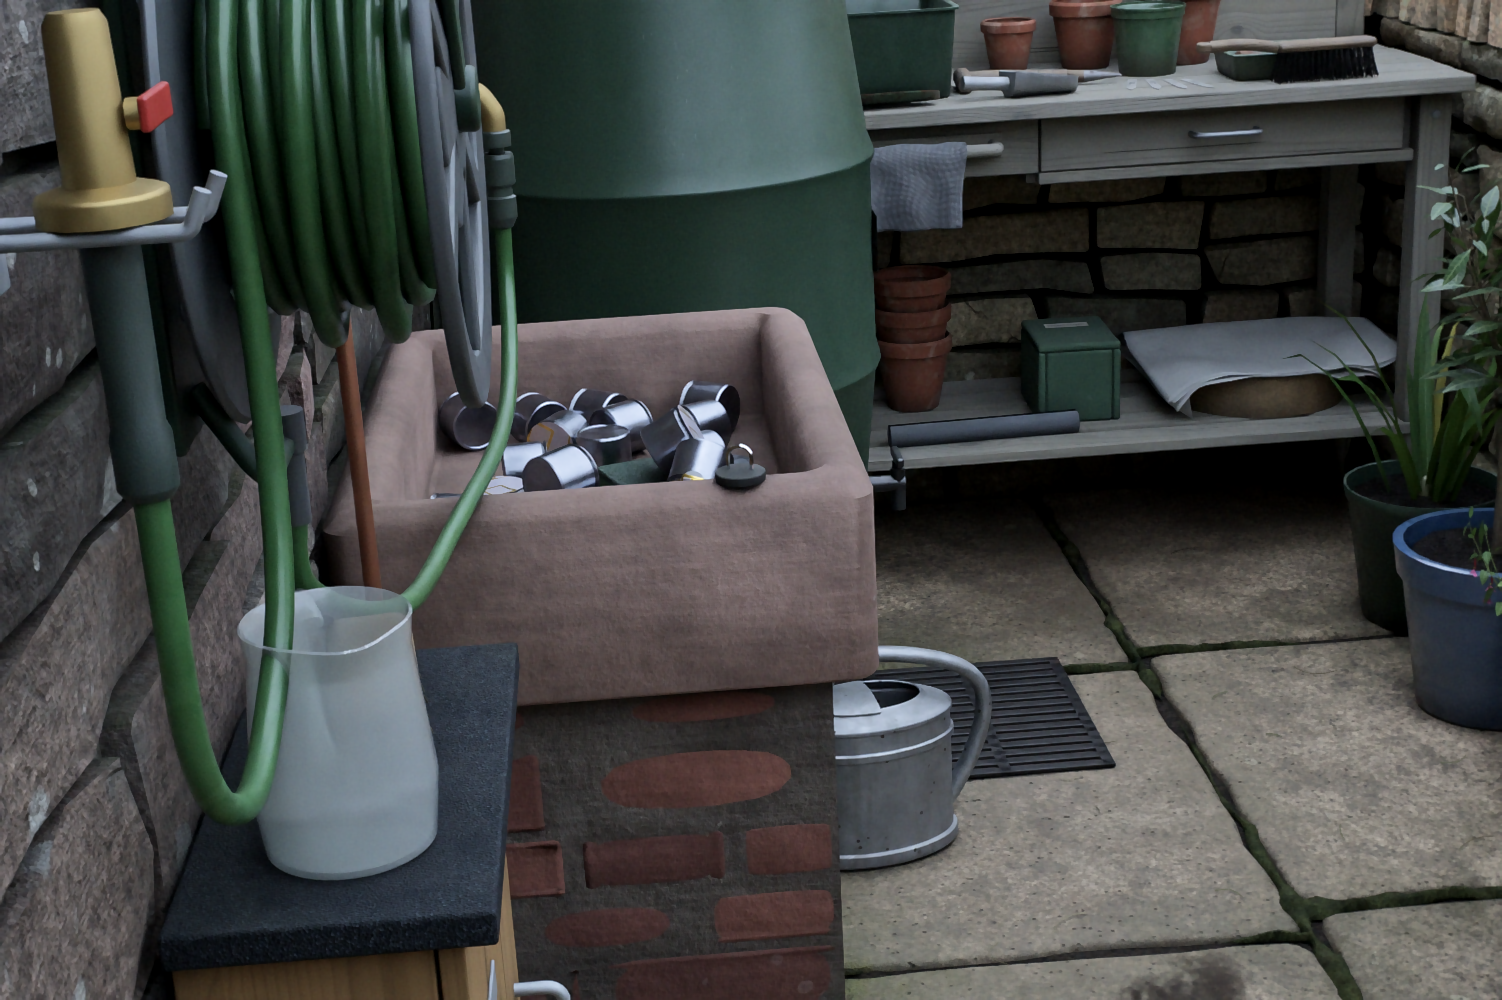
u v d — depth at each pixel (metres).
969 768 2.852
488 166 2.093
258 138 1.156
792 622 1.911
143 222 0.910
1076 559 3.868
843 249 2.801
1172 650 3.444
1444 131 3.544
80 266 1.144
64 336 1.113
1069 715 3.204
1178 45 3.643
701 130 2.640
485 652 1.536
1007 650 3.474
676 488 1.881
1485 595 2.831
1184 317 4.147
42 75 1.080
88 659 1.118
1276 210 4.092
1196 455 4.242
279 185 1.170
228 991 1.203
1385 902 2.645
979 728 2.839
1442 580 3.022
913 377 3.889
